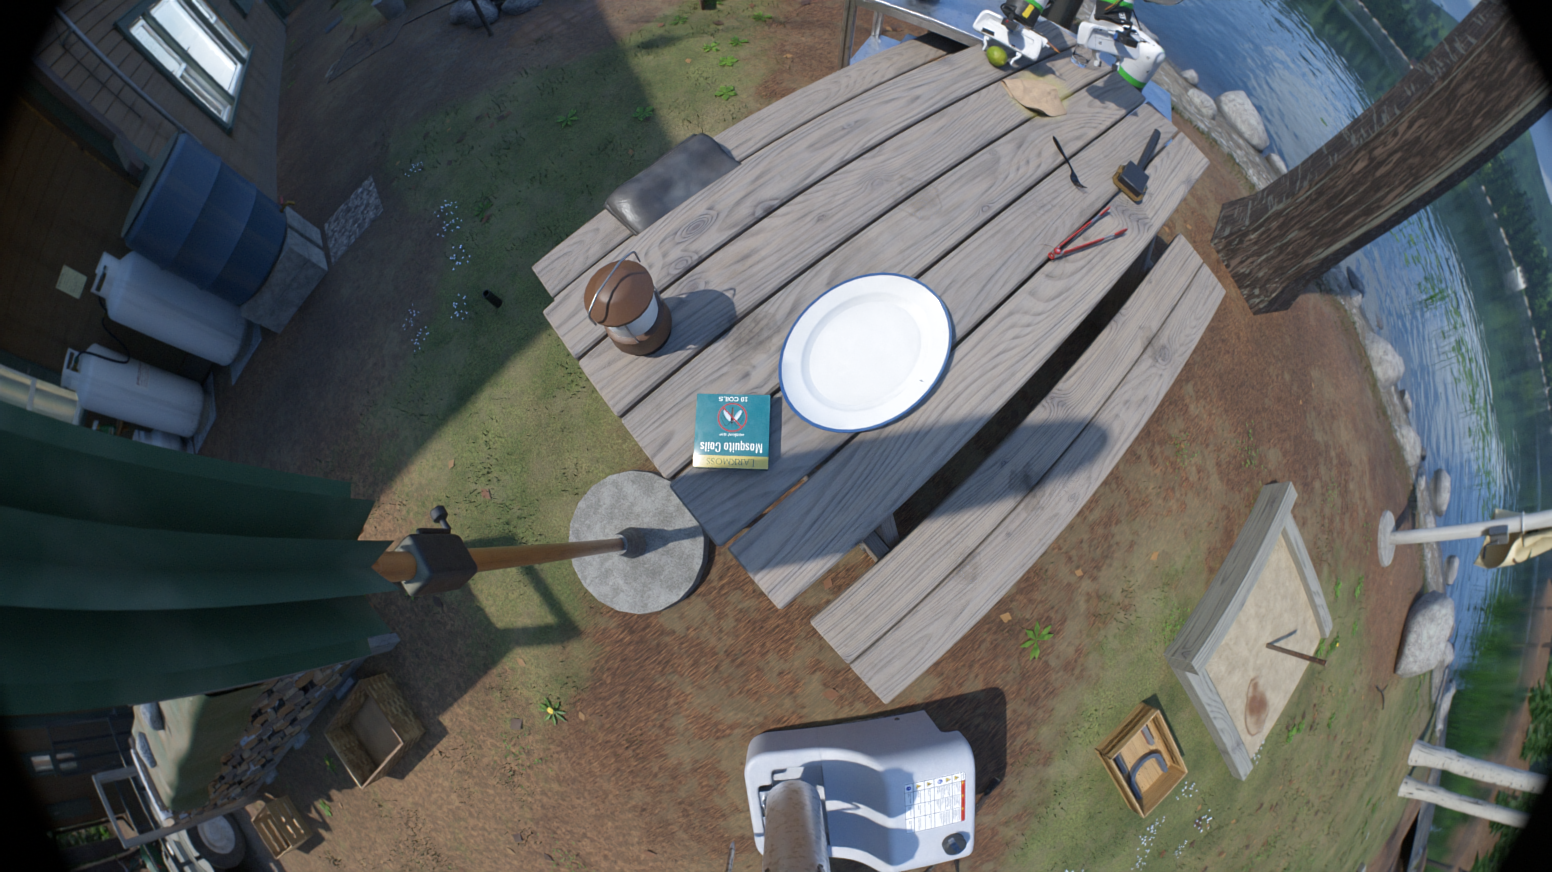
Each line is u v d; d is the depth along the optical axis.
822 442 0.832
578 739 1.385
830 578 1.495
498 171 1.814
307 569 0.277
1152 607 1.454
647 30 1.992
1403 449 1.684
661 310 0.795
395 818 1.255
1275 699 1.295
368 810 1.248
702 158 1.252
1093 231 0.921
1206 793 1.258
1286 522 1.411
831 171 0.945
